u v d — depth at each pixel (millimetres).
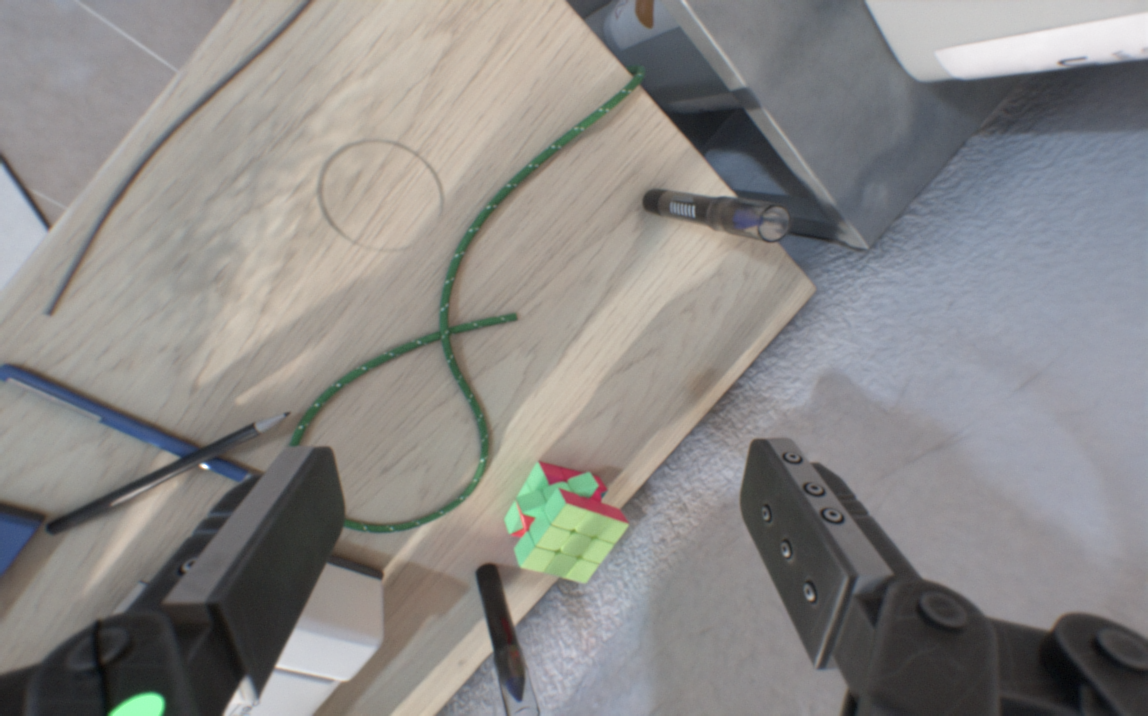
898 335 361
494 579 387
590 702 362
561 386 369
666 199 312
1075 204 329
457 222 305
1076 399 269
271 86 252
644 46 561
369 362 311
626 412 397
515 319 333
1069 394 273
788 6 307
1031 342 300
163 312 270
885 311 380
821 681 275
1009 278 330
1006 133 397
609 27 592
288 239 278
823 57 327
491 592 375
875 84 347
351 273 294
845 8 320
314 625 294
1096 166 334
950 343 333
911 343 351
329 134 267
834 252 450
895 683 58
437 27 267
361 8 253
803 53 321
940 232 387
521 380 356
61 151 897
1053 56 276
